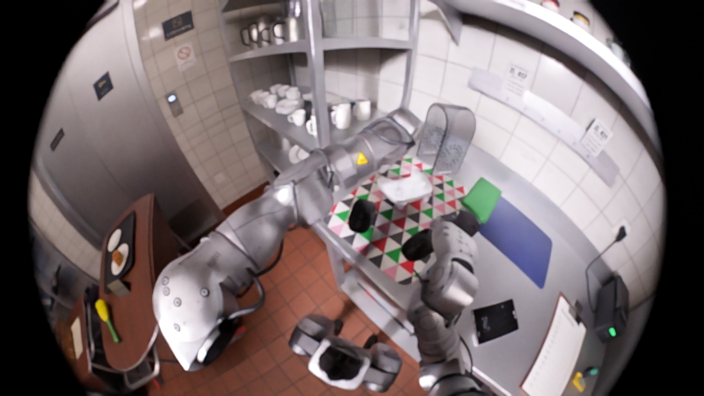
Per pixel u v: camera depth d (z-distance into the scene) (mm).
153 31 318
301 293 1159
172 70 599
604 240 225
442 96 567
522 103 341
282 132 724
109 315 260
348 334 992
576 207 324
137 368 443
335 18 622
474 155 586
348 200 516
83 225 426
